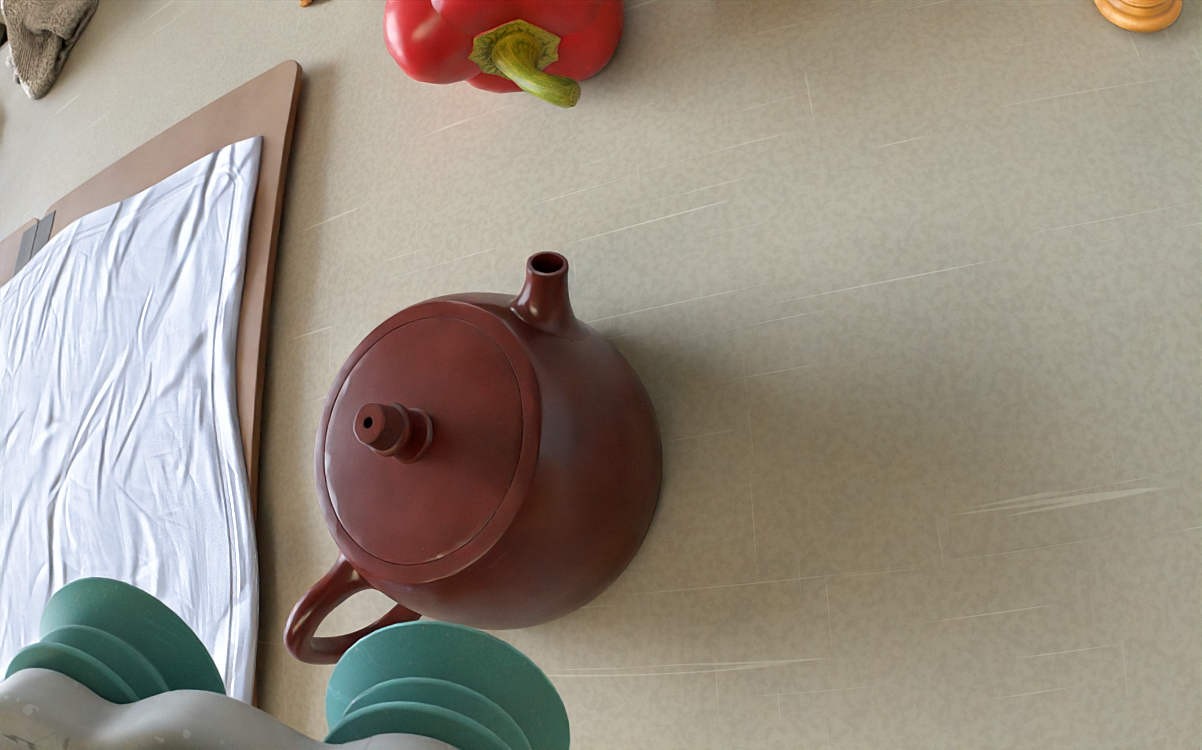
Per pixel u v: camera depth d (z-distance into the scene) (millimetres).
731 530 216
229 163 340
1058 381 189
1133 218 189
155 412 320
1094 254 192
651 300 243
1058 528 181
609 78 271
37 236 427
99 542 319
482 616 201
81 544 326
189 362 316
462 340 200
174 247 344
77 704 77
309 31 359
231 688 265
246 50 381
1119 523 175
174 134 375
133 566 305
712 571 215
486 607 196
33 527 351
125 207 376
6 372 404
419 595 193
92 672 82
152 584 297
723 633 210
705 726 205
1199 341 176
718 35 257
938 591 190
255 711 79
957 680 183
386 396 205
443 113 300
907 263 213
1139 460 176
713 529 218
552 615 213
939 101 220
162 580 295
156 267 347
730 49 254
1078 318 191
